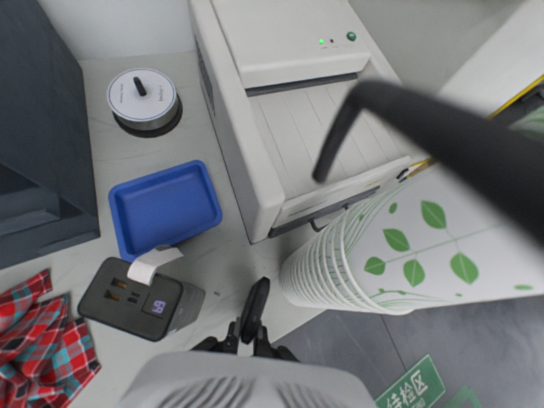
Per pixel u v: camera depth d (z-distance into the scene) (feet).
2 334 0.802
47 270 0.937
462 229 0.261
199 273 1.090
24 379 0.769
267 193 0.707
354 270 0.460
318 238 0.708
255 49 0.932
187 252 1.113
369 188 1.226
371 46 1.168
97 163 1.176
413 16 1.353
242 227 1.225
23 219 0.728
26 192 0.804
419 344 3.647
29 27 0.931
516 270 0.233
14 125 0.708
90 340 0.894
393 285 0.384
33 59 0.900
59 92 1.029
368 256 0.415
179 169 1.192
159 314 0.555
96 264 1.007
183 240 1.070
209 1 1.010
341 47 1.078
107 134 1.249
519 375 3.840
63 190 0.866
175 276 1.061
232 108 0.805
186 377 0.205
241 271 1.137
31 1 1.000
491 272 0.252
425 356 3.592
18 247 0.955
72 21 1.277
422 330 3.748
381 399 3.218
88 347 0.886
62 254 0.992
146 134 1.281
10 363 0.792
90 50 1.428
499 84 1.682
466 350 3.792
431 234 0.296
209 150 1.358
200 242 1.145
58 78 1.053
